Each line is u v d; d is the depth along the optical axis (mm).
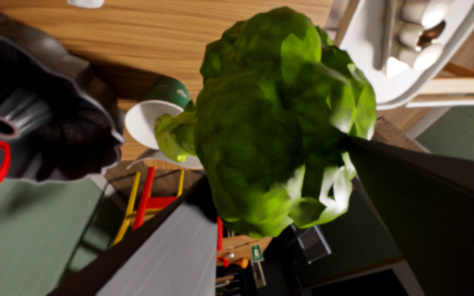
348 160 79
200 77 302
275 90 63
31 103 236
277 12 65
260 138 52
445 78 421
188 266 61
